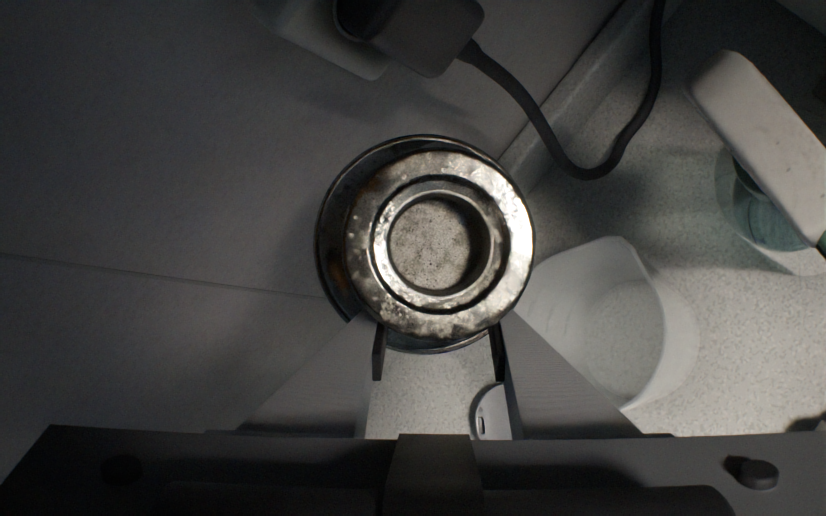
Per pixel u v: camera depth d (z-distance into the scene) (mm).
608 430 148
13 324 340
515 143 516
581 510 85
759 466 111
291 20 274
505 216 185
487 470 115
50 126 288
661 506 86
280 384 538
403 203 186
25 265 324
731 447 120
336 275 293
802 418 452
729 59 282
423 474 95
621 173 522
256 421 150
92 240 342
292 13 272
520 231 185
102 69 288
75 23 266
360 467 116
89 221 334
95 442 119
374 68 319
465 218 204
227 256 414
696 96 285
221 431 142
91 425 429
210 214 384
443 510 84
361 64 312
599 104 530
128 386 429
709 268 489
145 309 397
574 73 501
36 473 109
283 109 369
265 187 398
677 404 490
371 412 595
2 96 264
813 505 103
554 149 425
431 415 571
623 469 115
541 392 164
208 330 445
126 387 428
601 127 532
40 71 269
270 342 496
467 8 293
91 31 273
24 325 345
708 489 89
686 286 495
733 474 112
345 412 155
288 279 464
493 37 435
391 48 283
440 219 204
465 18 296
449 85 440
